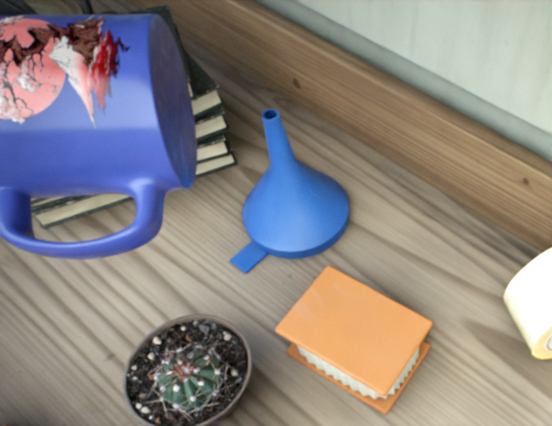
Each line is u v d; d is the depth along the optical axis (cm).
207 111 50.0
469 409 42.5
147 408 37.2
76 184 27.6
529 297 39.0
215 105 50.3
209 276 48.5
